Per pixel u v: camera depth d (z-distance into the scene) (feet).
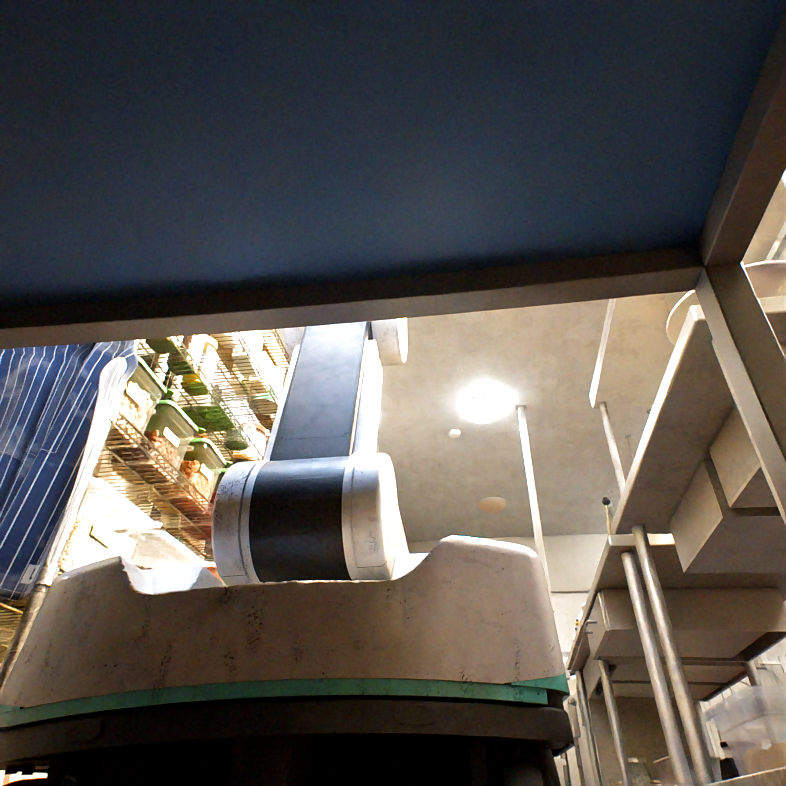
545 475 23.101
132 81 1.829
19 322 2.552
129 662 1.828
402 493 24.460
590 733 10.940
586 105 1.875
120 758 2.305
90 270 2.436
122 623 1.921
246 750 1.817
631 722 11.228
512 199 2.143
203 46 1.745
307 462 2.409
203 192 2.127
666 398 4.152
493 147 1.981
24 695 1.943
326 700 1.686
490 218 2.209
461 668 1.759
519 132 1.940
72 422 4.277
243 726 1.663
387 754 2.079
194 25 1.703
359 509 2.212
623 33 1.718
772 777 3.453
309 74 1.797
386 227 2.241
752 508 4.580
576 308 15.427
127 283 2.491
